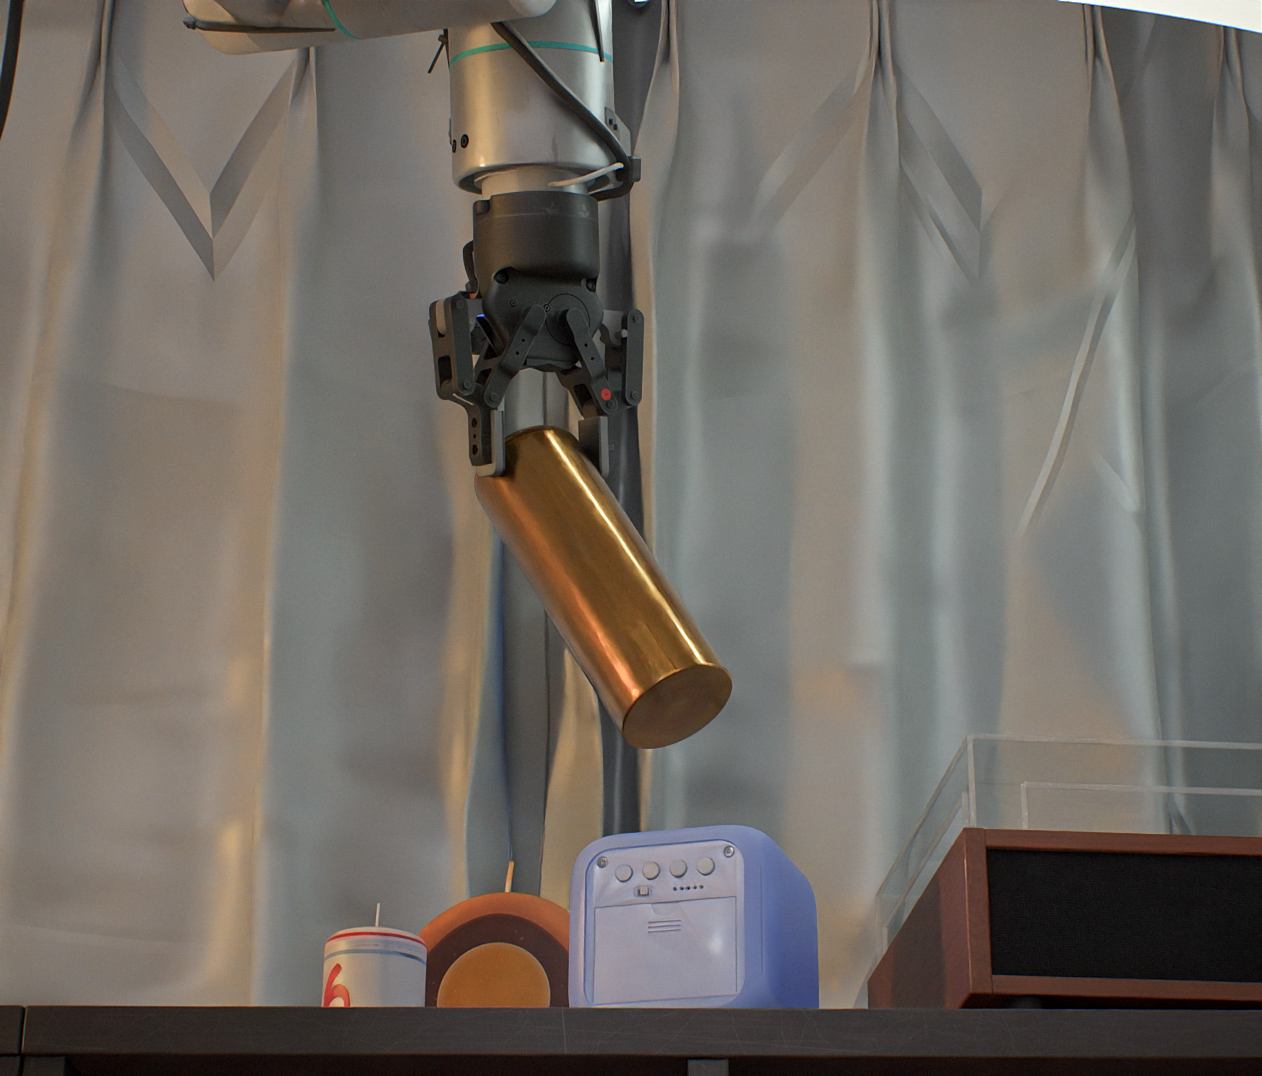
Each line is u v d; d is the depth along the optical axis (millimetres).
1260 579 1801
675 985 1301
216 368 1935
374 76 2031
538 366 1667
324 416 1874
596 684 1568
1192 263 1960
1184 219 1987
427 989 1465
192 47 2025
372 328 1931
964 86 2008
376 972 1373
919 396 1917
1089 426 1851
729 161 1991
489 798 1761
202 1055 1228
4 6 2044
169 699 1824
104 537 1853
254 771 1795
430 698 1837
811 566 1837
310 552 1822
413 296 1961
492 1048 1225
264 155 2001
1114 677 1770
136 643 1832
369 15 1592
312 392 1873
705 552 1874
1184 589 1880
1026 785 1784
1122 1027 1225
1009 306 1935
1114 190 1921
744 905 1305
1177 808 1826
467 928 1473
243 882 1767
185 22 1617
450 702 1834
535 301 1653
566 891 1716
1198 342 1930
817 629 1813
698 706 1571
